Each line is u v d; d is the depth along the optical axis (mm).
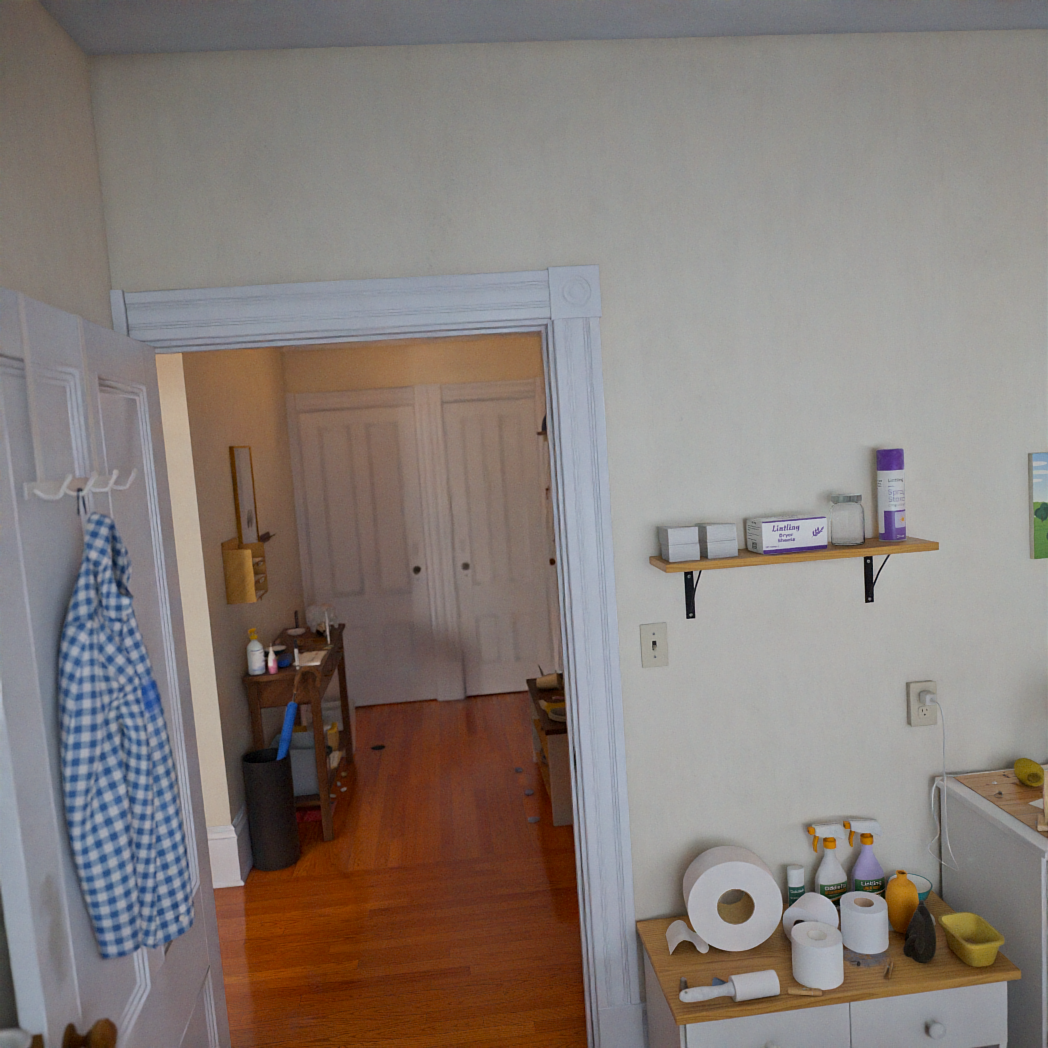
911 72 2247
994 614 2402
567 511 2241
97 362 1703
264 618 4765
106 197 2088
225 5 1875
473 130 2156
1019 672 2425
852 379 2304
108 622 1494
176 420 3591
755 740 2368
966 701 2417
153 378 2082
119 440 1836
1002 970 2032
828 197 2255
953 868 2364
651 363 2249
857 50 2229
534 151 2174
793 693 2366
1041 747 2452
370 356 6032
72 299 1865
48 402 1482
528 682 4877
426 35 2080
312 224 2139
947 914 2159
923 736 2414
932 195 2281
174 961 1873
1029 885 2045
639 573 2296
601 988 2366
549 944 3164
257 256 2133
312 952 3215
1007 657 2417
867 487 2335
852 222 2267
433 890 3606
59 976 1311
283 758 3872
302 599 6047
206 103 2091
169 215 2105
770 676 2356
